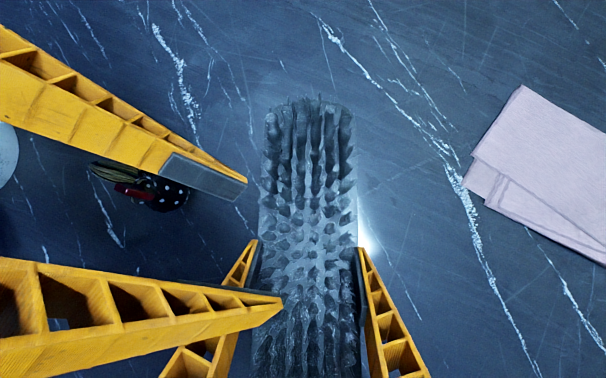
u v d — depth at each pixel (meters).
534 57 0.367
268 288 0.119
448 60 0.371
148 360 0.365
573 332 0.348
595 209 0.346
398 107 0.370
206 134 0.378
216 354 0.080
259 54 0.381
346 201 0.117
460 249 0.358
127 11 0.391
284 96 0.377
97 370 0.366
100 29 0.391
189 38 0.386
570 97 0.363
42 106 0.075
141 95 0.384
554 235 0.346
